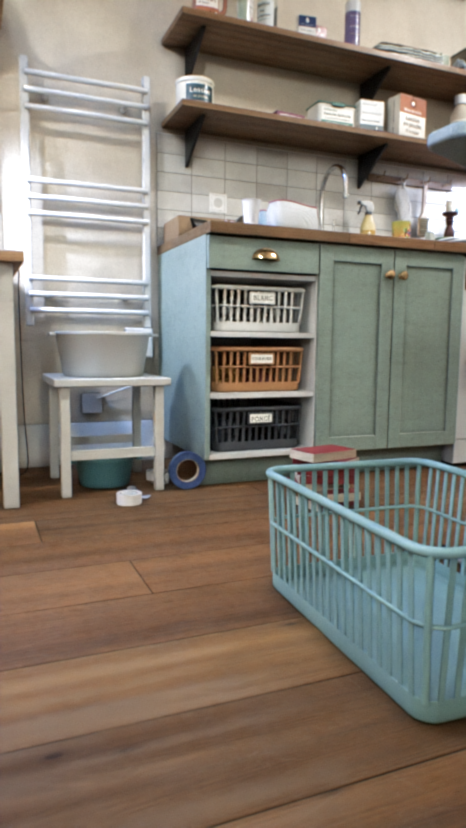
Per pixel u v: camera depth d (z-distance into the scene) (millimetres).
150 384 2059
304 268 2191
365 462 1371
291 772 740
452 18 3041
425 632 813
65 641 1056
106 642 1054
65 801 690
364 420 2367
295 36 2444
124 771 739
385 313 2342
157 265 2616
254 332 2170
